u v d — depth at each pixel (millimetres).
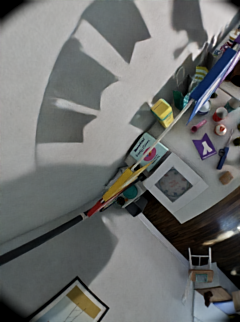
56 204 580
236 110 346
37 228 609
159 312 392
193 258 1132
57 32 71
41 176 311
